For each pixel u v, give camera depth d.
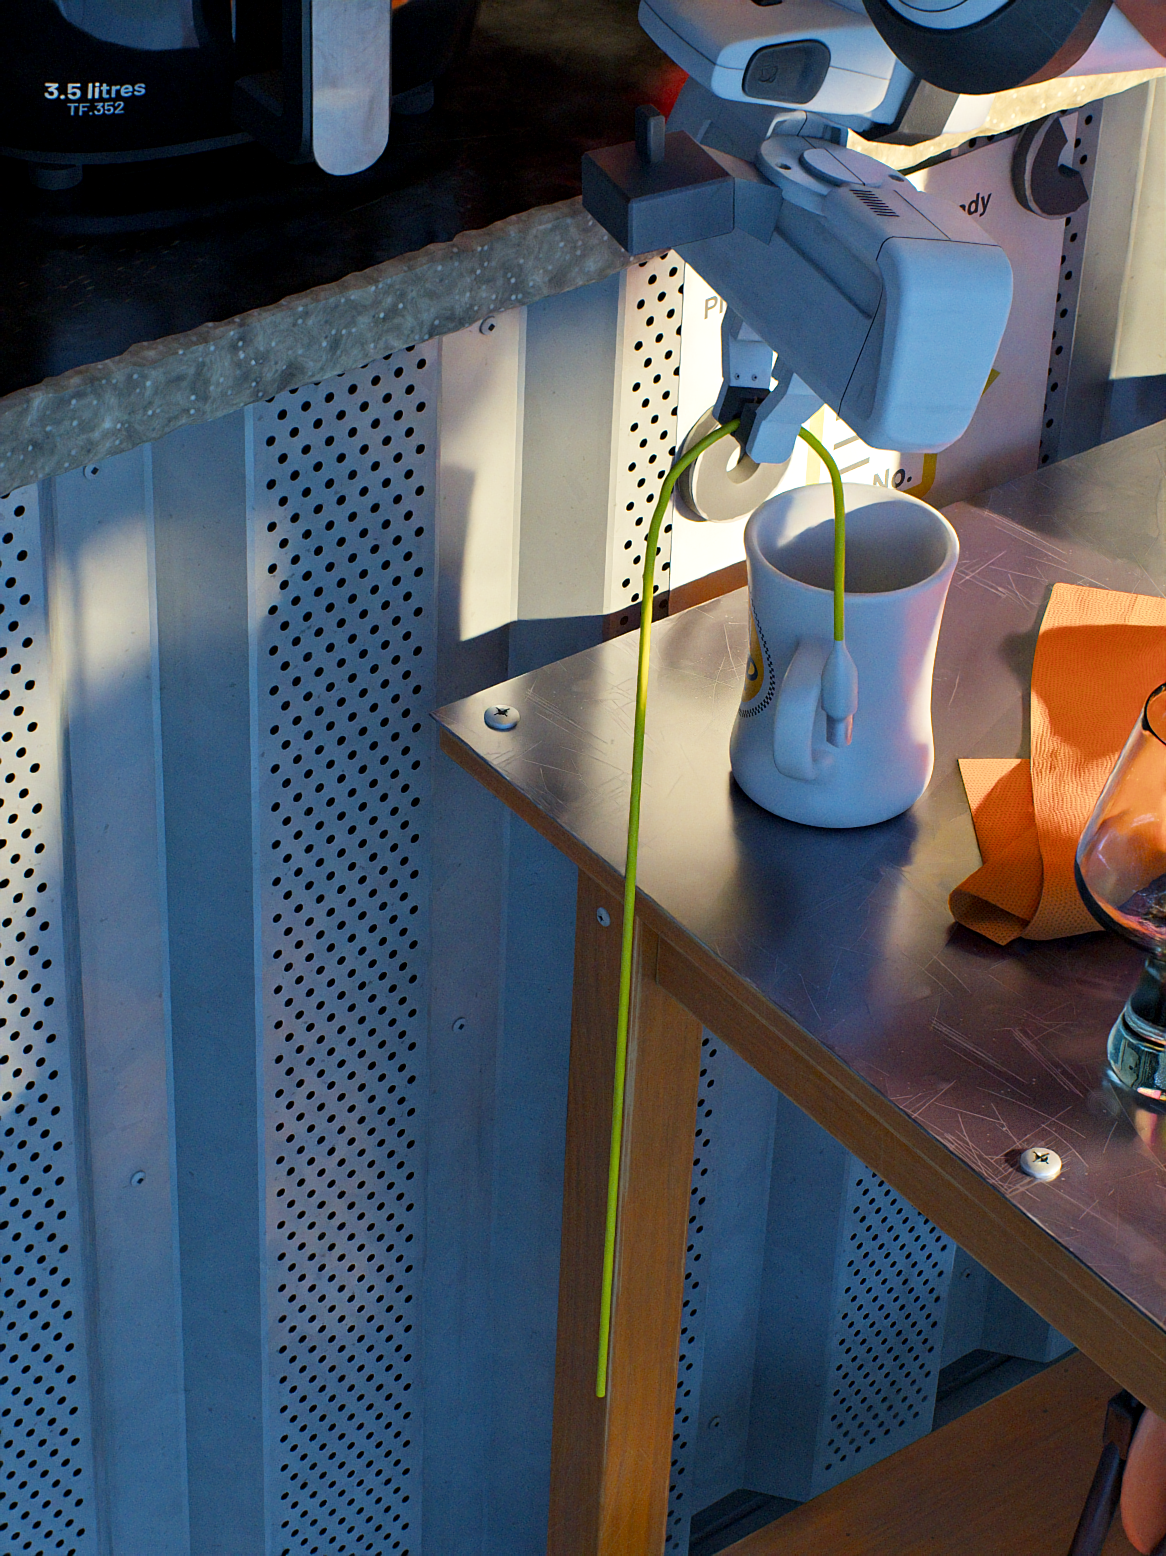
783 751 1.541
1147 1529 1.888
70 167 1.538
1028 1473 2.039
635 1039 1.727
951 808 1.620
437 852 1.812
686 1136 1.789
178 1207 1.816
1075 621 1.736
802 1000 1.514
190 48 1.494
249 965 1.715
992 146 1.758
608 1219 1.664
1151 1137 1.456
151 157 1.539
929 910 1.563
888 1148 1.602
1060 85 1.704
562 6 1.695
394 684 1.679
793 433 1.433
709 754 1.645
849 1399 2.244
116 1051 1.736
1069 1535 2.005
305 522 1.593
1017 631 1.730
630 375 1.677
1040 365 1.864
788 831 1.603
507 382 1.683
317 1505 1.951
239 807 1.663
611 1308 1.827
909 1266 2.213
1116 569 1.774
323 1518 1.960
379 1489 1.979
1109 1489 1.894
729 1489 2.279
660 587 1.763
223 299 1.474
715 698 1.679
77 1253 1.732
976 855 1.594
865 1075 1.479
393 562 1.639
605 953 1.715
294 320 1.477
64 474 1.543
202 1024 1.743
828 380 1.368
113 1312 1.827
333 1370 1.966
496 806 1.823
